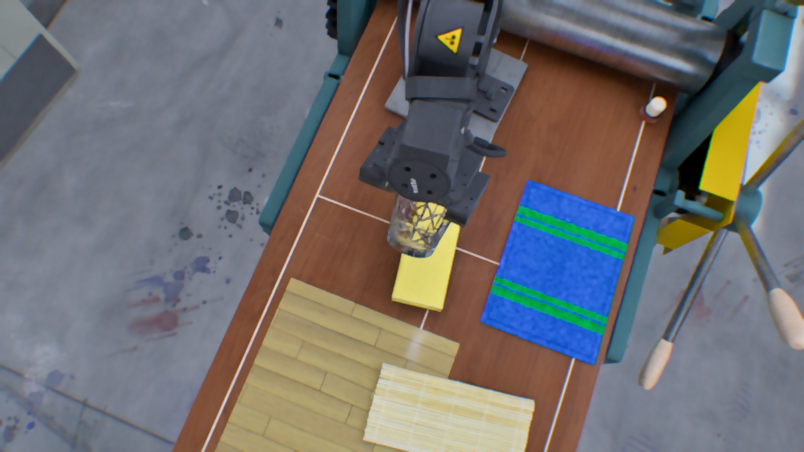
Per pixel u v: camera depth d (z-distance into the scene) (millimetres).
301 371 930
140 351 1777
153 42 2069
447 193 523
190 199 1910
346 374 929
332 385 924
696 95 1118
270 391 921
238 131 1976
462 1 491
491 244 988
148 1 2116
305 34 2079
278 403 916
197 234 1878
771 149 1966
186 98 2009
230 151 1956
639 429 1720
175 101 2006
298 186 1015
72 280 1836
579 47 1007
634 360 1775
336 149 1034
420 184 523
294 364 933
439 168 501
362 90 1066
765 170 1017
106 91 2016
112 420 1722
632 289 1029
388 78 1073
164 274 1842
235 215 1896
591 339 942
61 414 1725
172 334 1792
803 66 2054
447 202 620
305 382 925
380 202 1008
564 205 1004
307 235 992
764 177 1025
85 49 2062
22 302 1816
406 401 911
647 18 961
